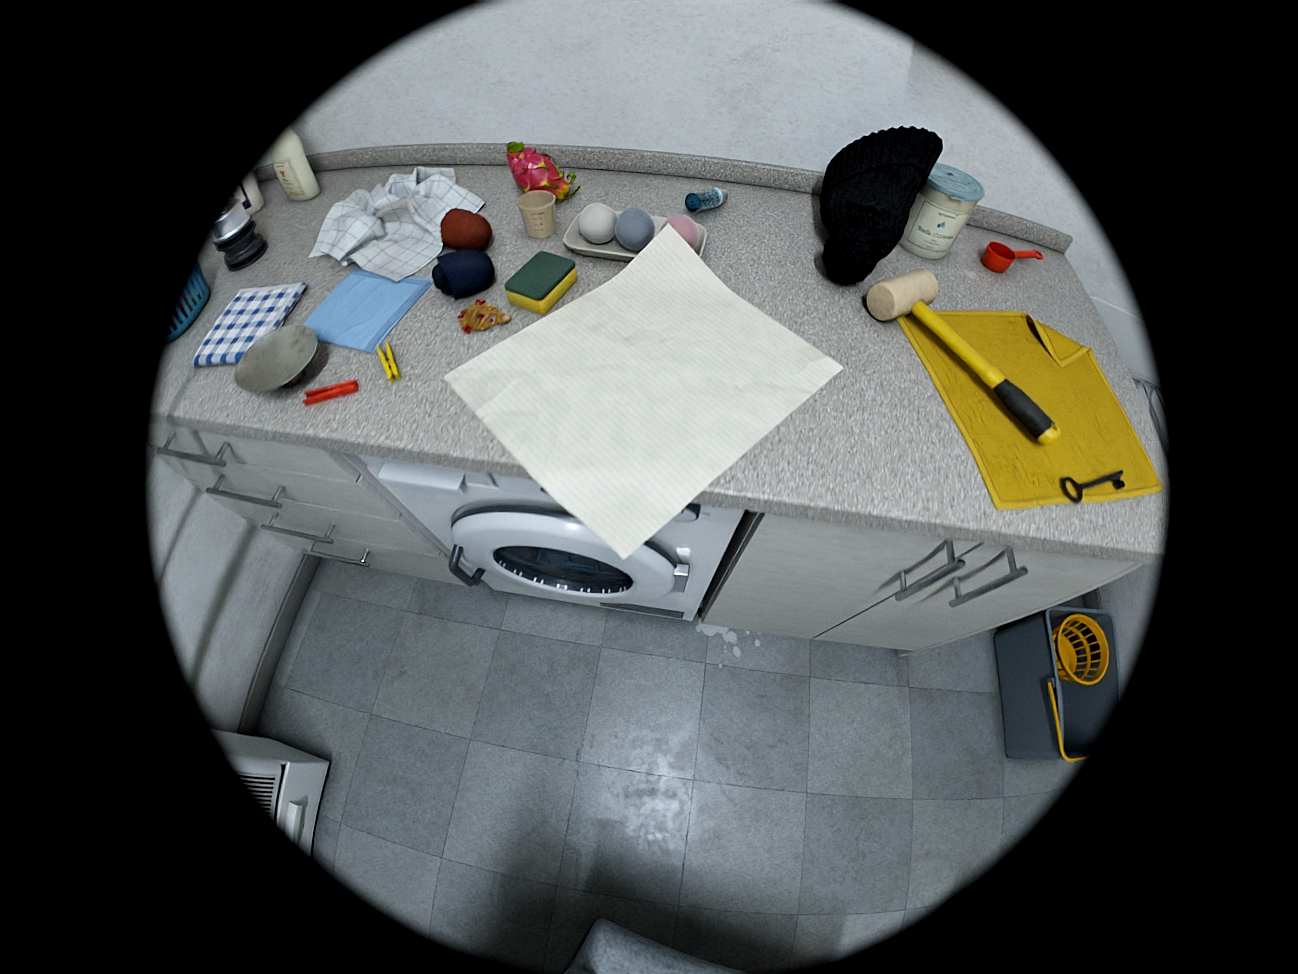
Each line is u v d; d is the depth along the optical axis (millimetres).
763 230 739
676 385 560
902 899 939
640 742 1136
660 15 599
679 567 827
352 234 657
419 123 786
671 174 823
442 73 699
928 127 677
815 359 590
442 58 672
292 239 722
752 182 814
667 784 1088
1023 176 698
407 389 546
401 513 833
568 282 635
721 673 1228
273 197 817
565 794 1068
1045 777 1070
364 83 702
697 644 1265
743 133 752
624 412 536
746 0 559
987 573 647
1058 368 609
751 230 738
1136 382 1008
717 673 1228
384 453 524
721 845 1020
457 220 648
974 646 1271
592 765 1105
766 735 1151
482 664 1218
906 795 1073
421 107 757
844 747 1136
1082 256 792
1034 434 517
